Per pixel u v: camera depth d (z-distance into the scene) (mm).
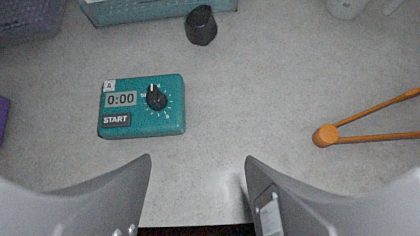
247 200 251
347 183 246
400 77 277
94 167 277
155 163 272
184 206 255
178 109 259
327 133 239
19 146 295
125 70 314
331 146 260
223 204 252
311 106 276
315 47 300
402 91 271
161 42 323
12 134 302
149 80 272
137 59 318
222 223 246
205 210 252
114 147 283
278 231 88
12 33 332
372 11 310
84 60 326
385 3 313
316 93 281
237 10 328
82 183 81
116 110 264
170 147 276
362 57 290
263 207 107
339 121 245
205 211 251
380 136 234
